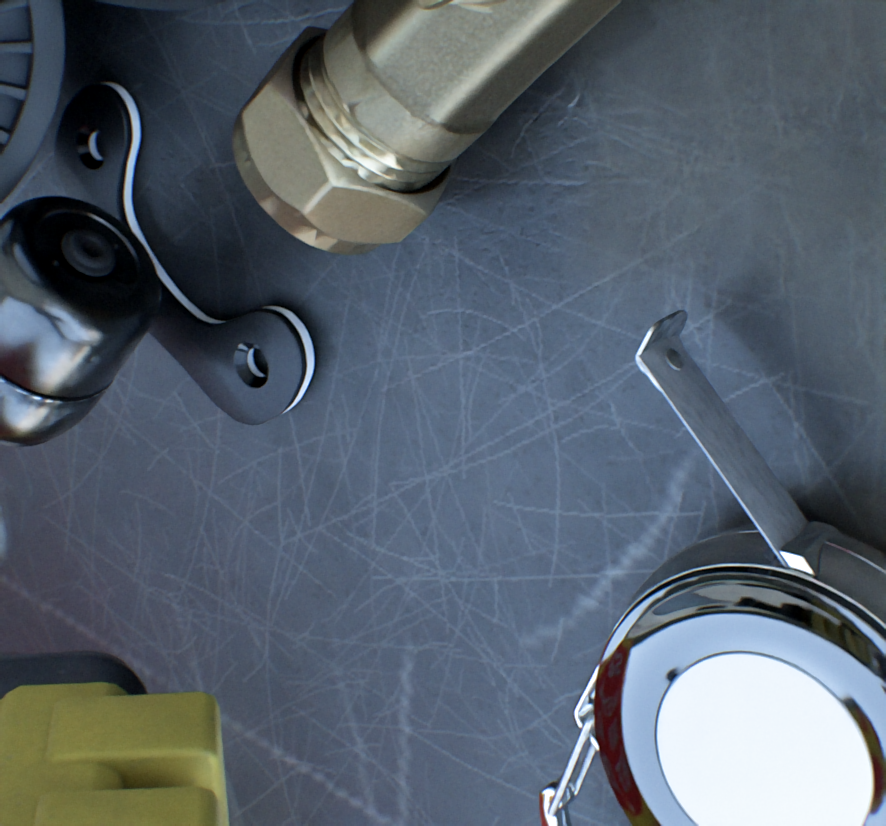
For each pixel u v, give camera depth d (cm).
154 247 21.9
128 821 8.2
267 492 22.0
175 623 24.2
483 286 18.5
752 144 15.8
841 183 15.4
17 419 19.8
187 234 21.4
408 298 19.3
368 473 20.6
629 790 17.3
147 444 23.3
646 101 16.4
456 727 21.1
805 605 15.2
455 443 19.6
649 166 16.7
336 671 22.3
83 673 9.8
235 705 24.0
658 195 16.7
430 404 19.6
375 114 15.9
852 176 15.3
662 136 16.5
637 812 17.4
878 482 16.1
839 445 16.3
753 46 15.5
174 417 22.7
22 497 25.8
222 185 20.7
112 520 24.4
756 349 16.6
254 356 21.3
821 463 16.5
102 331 19.0
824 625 15.1
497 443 19.1
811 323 16.1
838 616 15.1
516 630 19.9
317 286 20.2
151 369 22.7
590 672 19.4
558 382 18.3
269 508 22.1
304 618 22.3
